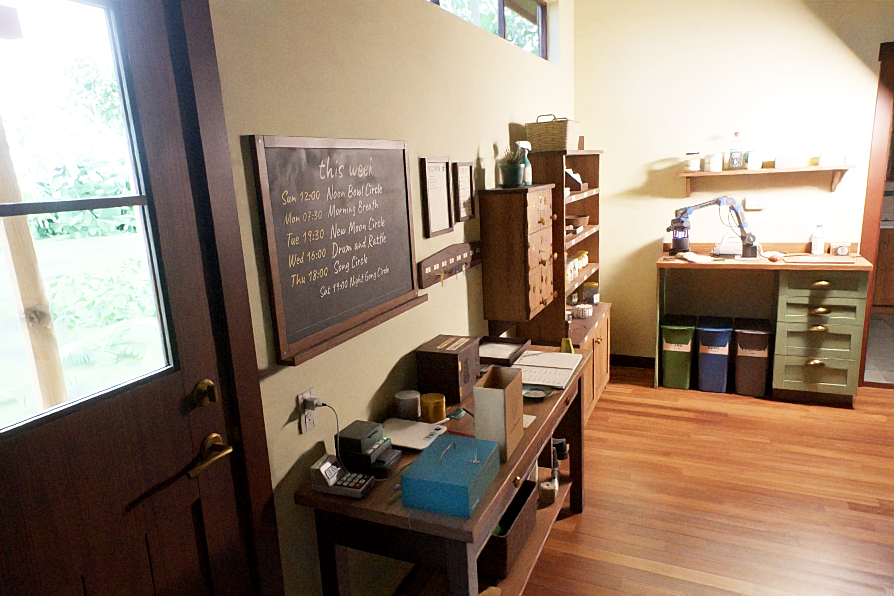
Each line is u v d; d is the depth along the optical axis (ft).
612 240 14.920
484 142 9.323
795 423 11.805
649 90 13.853
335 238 5.756
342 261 5.879
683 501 9.350
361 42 6.108
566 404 7.749
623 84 14.048
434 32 7.593
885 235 18.302
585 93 14.431
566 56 13.712
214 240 4.390
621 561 8.046
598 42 14.075
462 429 6.411
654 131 13.994
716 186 13.719
